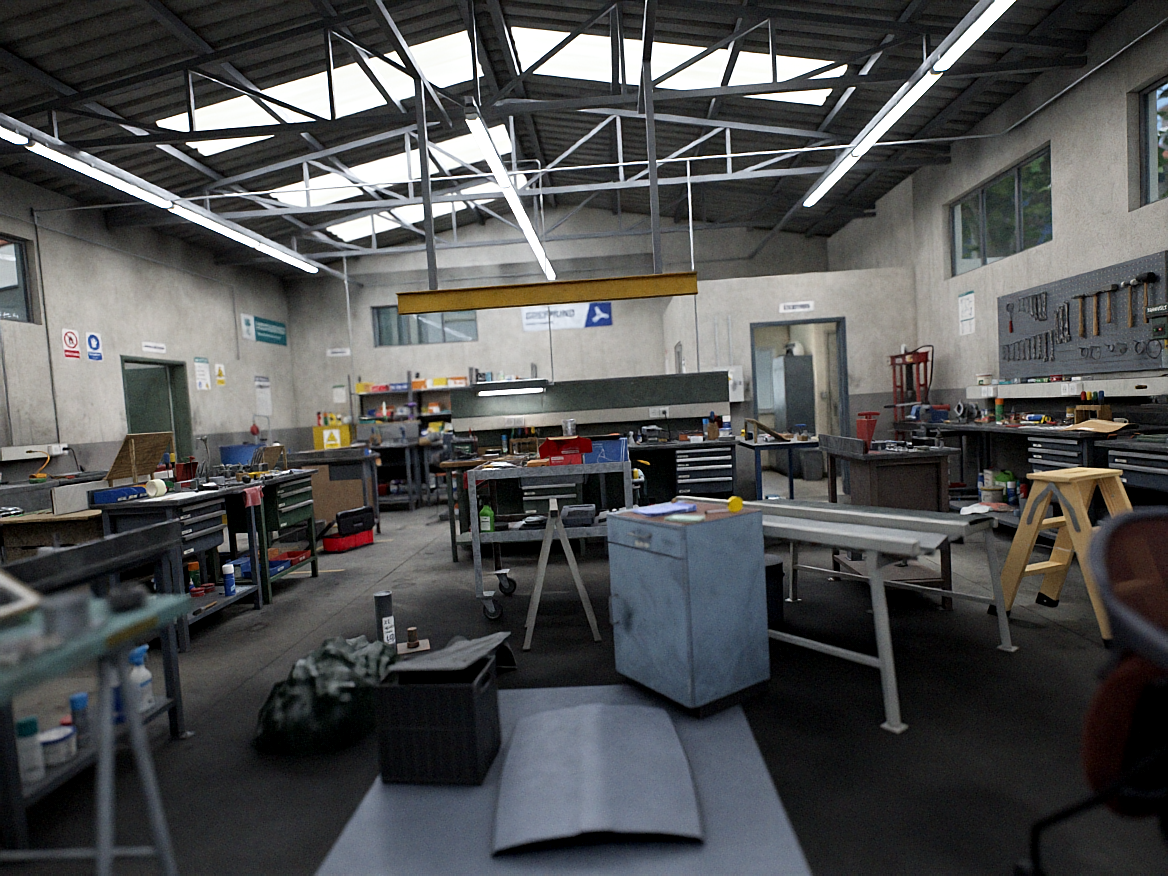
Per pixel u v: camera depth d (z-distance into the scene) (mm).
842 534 2632
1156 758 1338
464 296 4499
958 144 6752
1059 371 5399
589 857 1887
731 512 2806
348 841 2027
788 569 4832
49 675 1294
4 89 5186
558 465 3982
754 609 2804
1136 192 4609
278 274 11258
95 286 7136
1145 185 4571
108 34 4912
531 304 4450
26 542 4068
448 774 2294
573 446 3926
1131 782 1404
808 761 2307
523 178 9784
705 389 6104
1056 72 5254
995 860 1775
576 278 11137
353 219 9223
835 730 2506
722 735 2521
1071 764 2192
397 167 8315
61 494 4080
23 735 2133
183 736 2778
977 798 2044
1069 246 5224
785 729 2536
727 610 2718
